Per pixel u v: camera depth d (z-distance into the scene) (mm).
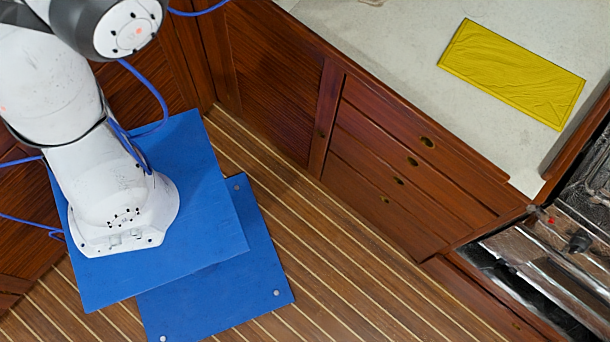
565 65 1060
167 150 1084
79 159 665
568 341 1445
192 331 1716
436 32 1078
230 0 1201
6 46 450
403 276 1804
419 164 1173
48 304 1745
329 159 1574
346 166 1517
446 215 1290
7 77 469
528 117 1020
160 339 1696
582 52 1071
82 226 957
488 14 1095
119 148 692
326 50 1038
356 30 1075
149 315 1729
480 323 1759
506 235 1307
